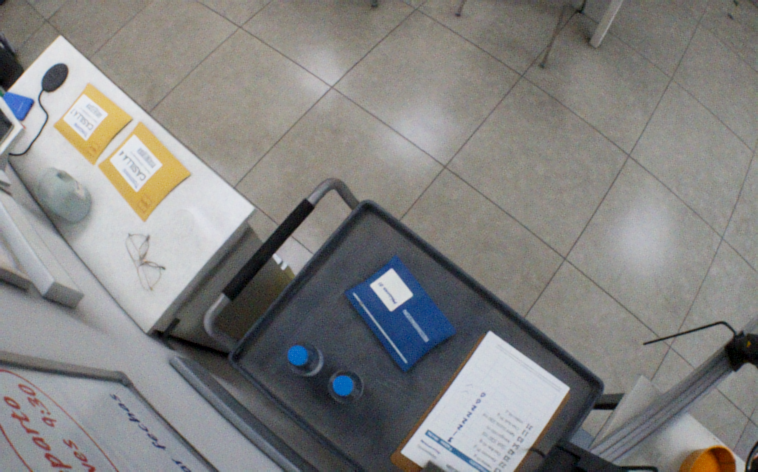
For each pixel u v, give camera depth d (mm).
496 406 964
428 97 2159
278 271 1460
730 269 1915
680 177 2047
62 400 413
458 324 1020
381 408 972
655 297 1888
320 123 2125
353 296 1023
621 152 2082
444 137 2100
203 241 1035
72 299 693
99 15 2376
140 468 430
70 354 552
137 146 1092
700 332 1837
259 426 962
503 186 2034
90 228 1046
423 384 985
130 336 869
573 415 958
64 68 1175
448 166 2061
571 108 2146
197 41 2279
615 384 1790
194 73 2221
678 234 1967
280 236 975
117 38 2313
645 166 2062
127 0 2398
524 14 2310
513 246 1960
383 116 2132
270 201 2024
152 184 1063
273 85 2187
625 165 2063
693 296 1884
